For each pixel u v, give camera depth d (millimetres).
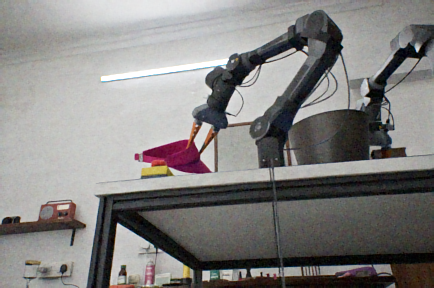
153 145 2619
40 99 3027
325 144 1139
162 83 2853
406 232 1232
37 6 2825
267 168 817
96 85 2976
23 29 3031
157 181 851
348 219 1088
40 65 3201
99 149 2696
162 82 2857
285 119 907
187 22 2970
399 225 1152
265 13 2876
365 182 784
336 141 1130
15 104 3055
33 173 2718
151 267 2140
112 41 3092
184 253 1435
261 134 891
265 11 2870
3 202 2658
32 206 2596
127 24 2989
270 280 1696
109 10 2862
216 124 1137
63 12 2877
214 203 836
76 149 2737
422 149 3361
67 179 2637
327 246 1421
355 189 773
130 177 2541
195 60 2888
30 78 3154
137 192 856
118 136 2714
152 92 2833
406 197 916
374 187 768
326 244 1390
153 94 2823
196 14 2905
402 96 3626
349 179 784
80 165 2667
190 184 833
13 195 2668
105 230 831
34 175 2708
